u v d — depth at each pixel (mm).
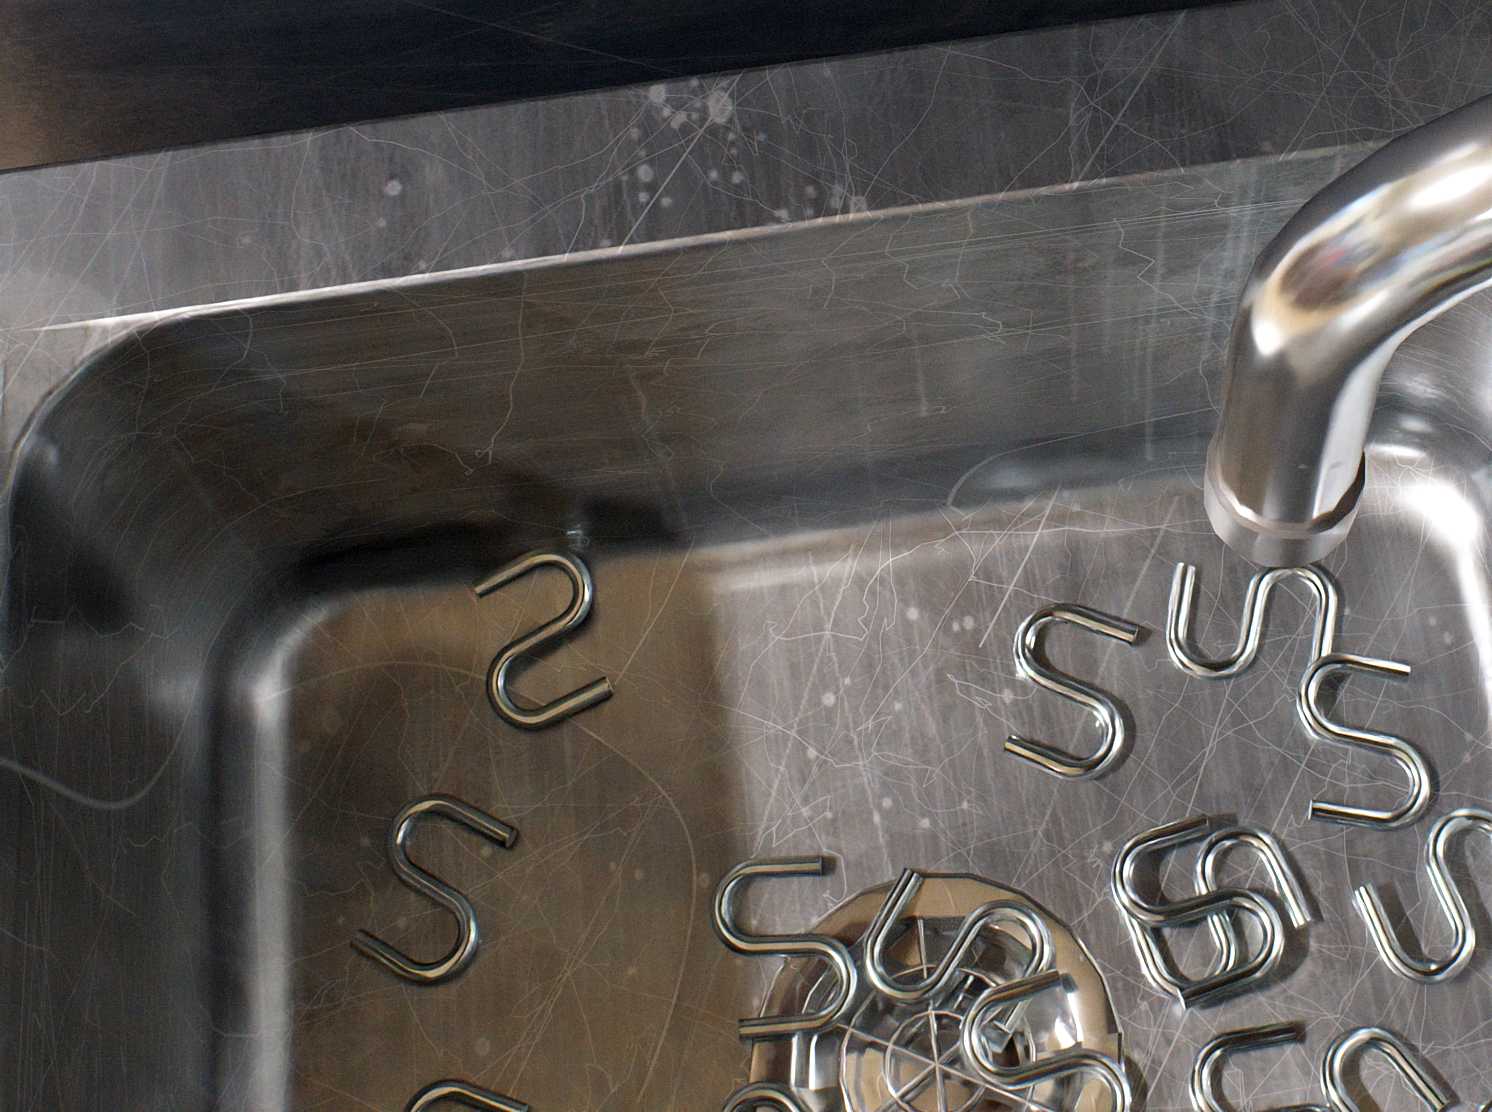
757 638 813
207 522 738
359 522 783
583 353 705
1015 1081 737
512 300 671
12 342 648
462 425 734
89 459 668
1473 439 815
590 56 765
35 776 619
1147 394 791
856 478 813
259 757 787
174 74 739
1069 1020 758
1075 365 764
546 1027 754
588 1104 743
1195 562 824
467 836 782
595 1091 745
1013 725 798
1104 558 825
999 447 810
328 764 793
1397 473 832
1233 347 330
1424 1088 738
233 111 761
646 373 722
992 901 767
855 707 801
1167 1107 742
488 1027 754
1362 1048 746
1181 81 683
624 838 782
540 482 778
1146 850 769
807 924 769
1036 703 801
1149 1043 751
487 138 677
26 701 620
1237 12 694
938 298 709
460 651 811
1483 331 755
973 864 777
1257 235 706
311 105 765
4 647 611
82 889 640
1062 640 811
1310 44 689
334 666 805
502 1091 745
